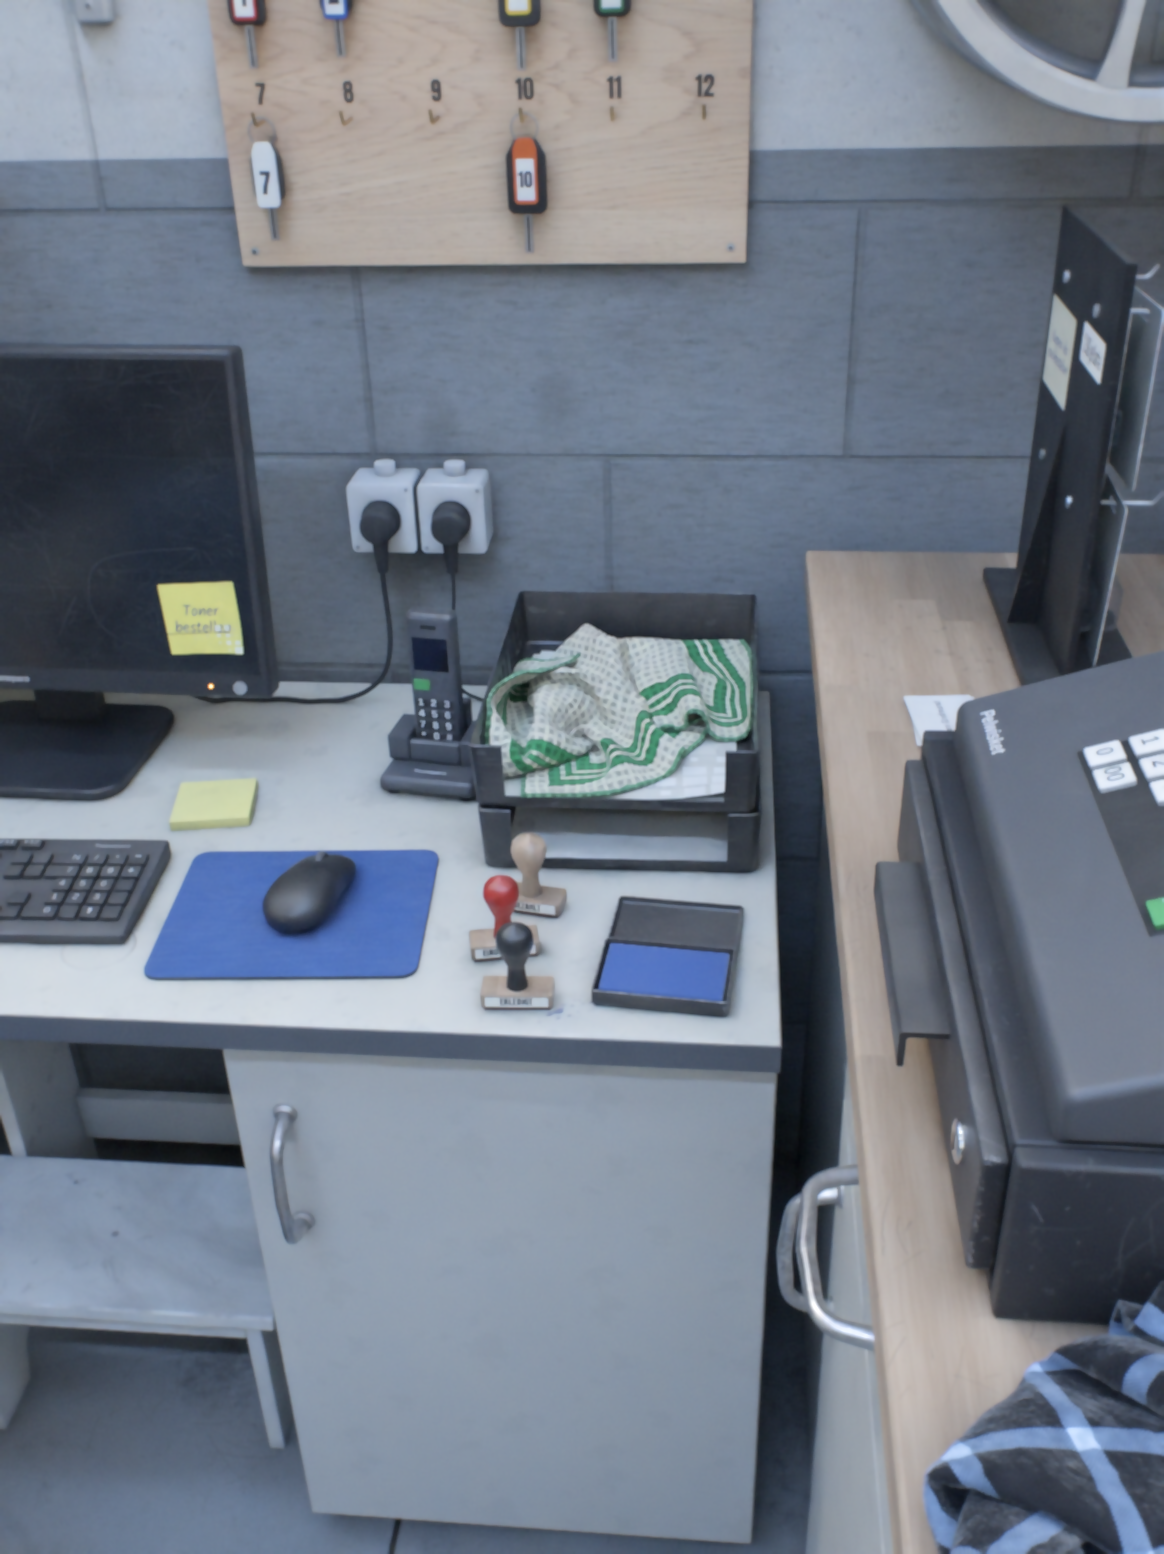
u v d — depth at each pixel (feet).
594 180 4.594
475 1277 4.373
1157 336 3.615
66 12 4.536
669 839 4.519
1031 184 4.530
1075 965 2.320
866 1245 2.517
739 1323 4.368
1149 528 5.042
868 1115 2.667
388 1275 4.404
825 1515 3.899
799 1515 5.211
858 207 4.609
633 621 5.209
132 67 4.598
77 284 4.958
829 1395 3.866
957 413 4.905
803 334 4.821
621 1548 5.123
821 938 5.422
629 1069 3.907
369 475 5.123
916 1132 2.627
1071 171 4.501
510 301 4.854
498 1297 4.408
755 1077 3.881
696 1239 4.207
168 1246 5.285
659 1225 4.192
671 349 4.885
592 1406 4.624
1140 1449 2.012
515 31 4.403
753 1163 4.037
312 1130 4.129
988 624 4.464
